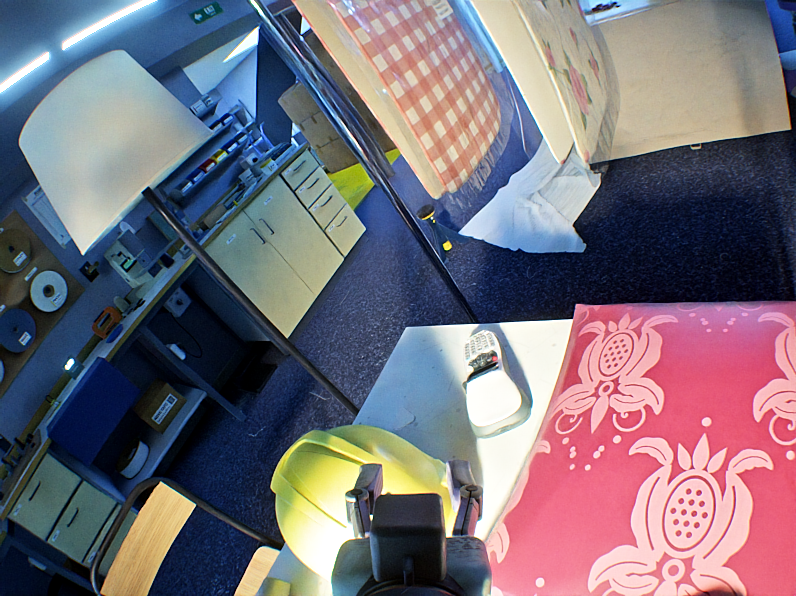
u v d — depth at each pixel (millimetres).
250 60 6642
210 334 2927
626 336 427
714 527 242
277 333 1018
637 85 1809
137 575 805
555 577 306
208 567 1702
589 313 513
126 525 1804
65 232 2168
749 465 250
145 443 2276
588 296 1682
